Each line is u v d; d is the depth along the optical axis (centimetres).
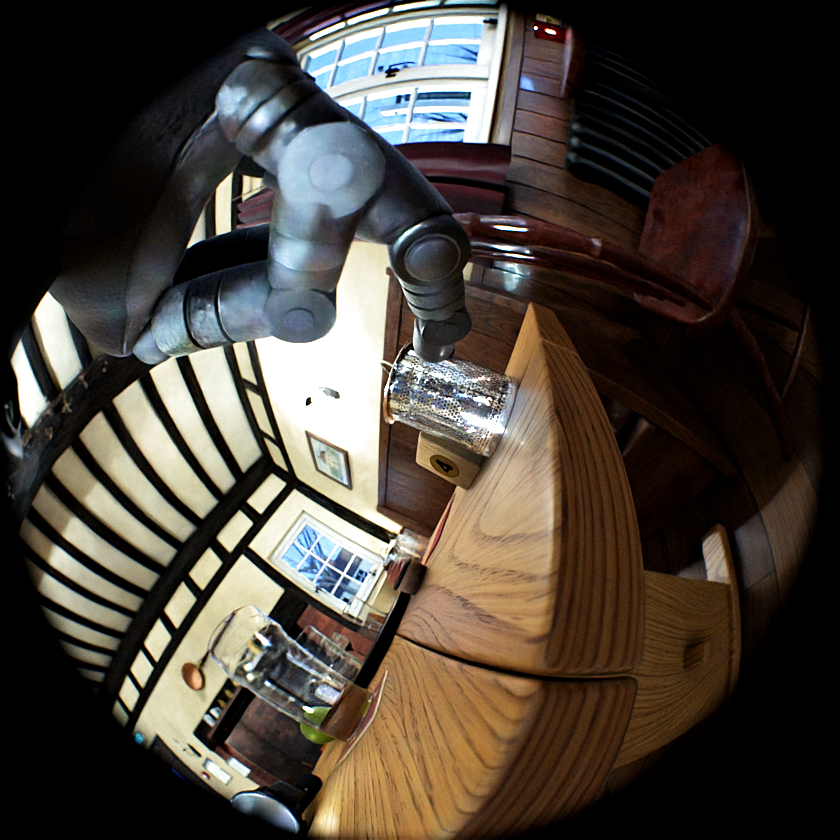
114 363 59.4
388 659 20.4
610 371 33.5
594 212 41.5
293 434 193.9
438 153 42.2
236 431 213.9
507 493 10.1
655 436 31.7
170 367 119.2
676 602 12.9
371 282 88.9
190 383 141.1
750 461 15.0
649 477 36.5
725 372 27.0
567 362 12.3
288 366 142.6
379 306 94.5
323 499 251.7
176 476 145.3
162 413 119.5
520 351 23.2
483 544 10.3
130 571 79.7
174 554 141.2
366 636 156.0
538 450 8.1
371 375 119.0
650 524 42.3
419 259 6.1
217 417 184.0
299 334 6.6
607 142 18.5
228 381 185.4
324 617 160.6
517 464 10.4
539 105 22.2
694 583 13.8
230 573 164.1
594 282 55.8
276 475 261.7
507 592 5.3
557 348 13.8
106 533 60.6
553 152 34.0
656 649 9.2
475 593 7.7
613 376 31.9
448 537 26.2
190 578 140.1
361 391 128.6
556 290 63.9
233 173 62.1
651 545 45.1
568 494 5.3
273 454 248.6
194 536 165.6
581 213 44.0
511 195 50.4
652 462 34.5
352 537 226.9
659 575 16.9
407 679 8.7
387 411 20.8
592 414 8.4
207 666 82.5
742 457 18.2
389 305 86.9
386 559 60.5
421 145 40.0
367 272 86.7
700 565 22.1
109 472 72.4
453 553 17.5
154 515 119.5
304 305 5.6
